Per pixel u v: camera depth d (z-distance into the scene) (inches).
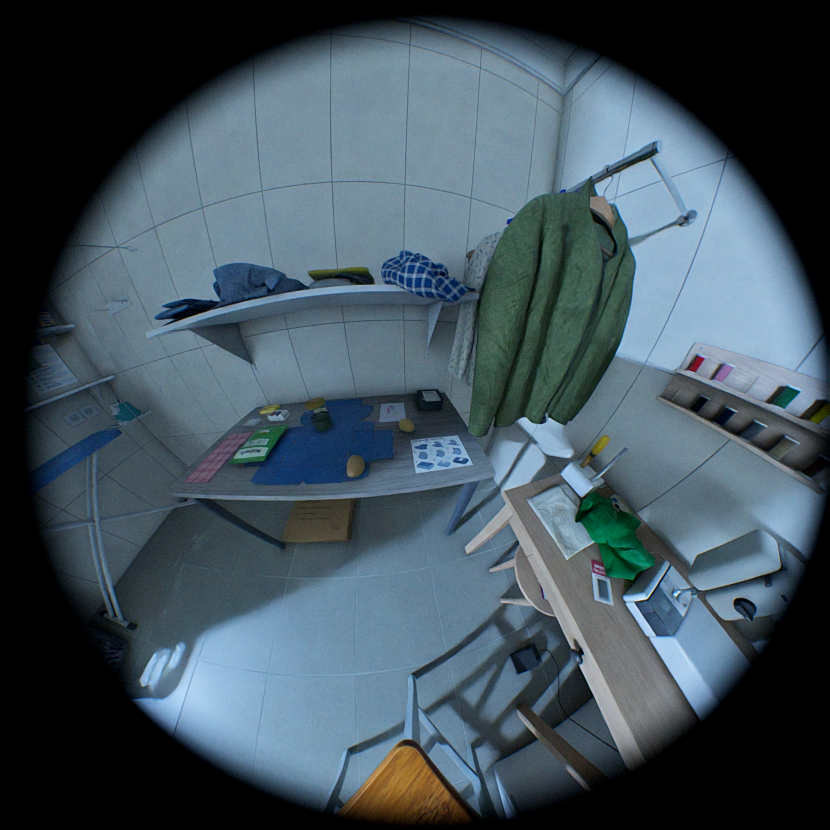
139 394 17.26
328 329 25.88
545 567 10.84
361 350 29.73
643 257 9.24
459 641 18.80
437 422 28.15
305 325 24.31
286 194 11.48
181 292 13.01
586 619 6.76
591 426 21.02
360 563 30.17
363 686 12.13
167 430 24.94
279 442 21.16
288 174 9.82
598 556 10.56
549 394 17.58
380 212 16.46
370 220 16.94
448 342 32.30
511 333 12.24
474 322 20.67
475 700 10.93
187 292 13.51
